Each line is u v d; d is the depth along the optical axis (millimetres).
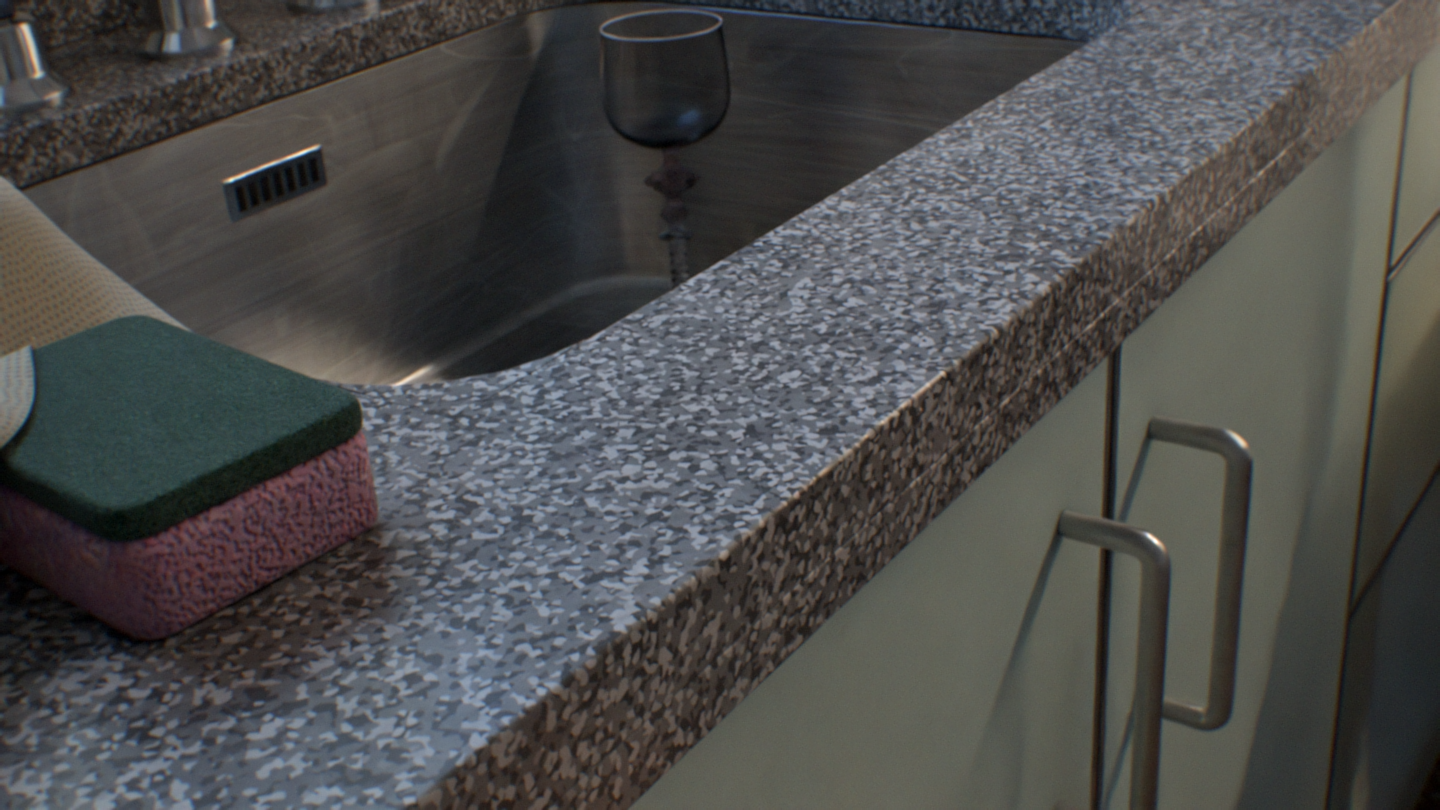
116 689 334
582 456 412
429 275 934
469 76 939
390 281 911
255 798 301
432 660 336
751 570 378
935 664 526
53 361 405
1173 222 568
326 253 871
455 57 929
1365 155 851
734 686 382
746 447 411
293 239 852
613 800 349
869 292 494
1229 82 664
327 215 868
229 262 821
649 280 1038
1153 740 604
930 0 874
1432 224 1020
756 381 444
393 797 298
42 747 319
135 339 414
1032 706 605
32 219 467
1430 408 1131
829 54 920
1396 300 978
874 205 562
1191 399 691
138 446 360
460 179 944
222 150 809
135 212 774
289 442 360
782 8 927
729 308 490
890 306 483
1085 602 631
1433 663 1357
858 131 925
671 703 361
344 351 890
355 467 375
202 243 807
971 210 551
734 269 518
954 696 544
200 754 313
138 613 344
